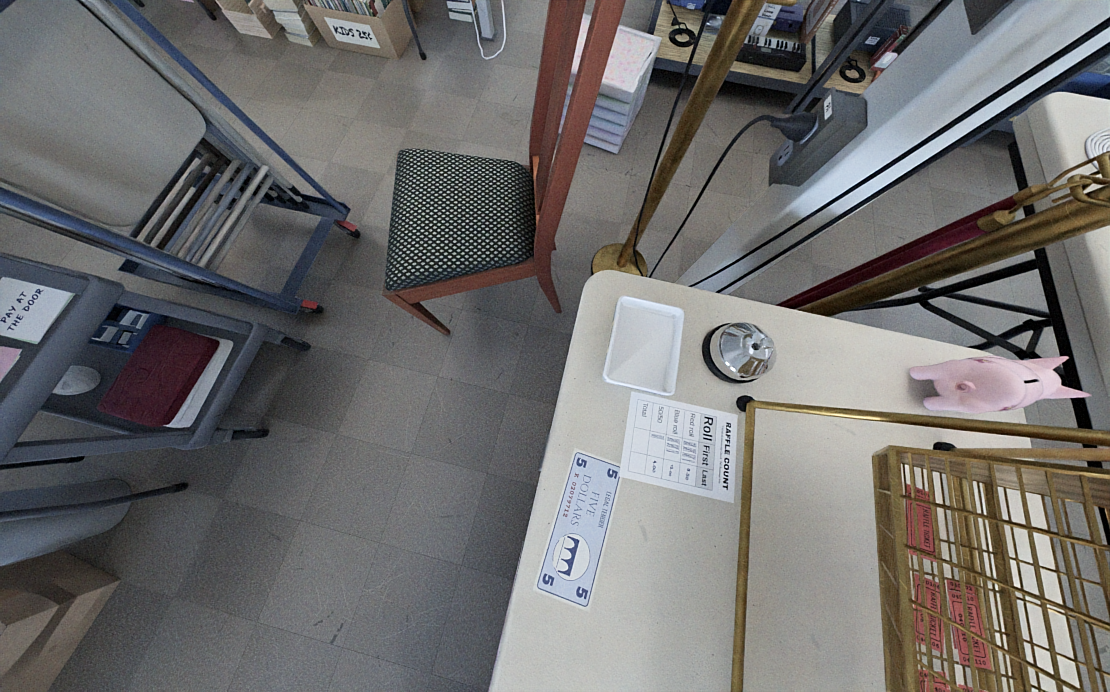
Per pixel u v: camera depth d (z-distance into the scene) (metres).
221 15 1.615
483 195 0.742
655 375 0.350
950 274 0.450
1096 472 0.117
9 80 0.483
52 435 1.007
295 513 0.952
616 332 0.364
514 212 0.733
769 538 0.307
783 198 0.480
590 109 0.363
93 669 0.836
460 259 0.696
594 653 0.278
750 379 0.333
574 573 0.295
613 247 1.212
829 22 1.460
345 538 0.935
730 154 1.395
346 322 1.135
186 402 0.825
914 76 0.308
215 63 1.512
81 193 0.583
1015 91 0.276
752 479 0.322
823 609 0.290
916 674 0.155
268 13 1.527
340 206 1.087
